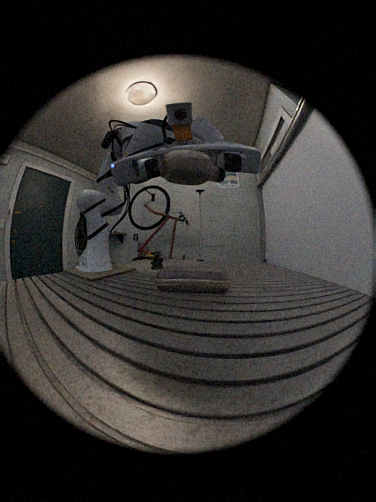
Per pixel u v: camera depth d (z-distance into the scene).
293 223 0.507
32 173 0.613
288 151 0.351
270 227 0.838
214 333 0.140
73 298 0.202
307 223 0.377
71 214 1.507
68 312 0.146
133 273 0.523
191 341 0.126
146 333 0.139
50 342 0.068
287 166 0.424
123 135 0.266
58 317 0.121
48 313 0.119
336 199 0.156
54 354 0.056
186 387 0.061
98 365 0.070
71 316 0.138
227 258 1.558
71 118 0.418
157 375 0.081
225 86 0.303
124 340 0.119
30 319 0.080
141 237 1.903
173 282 0.303
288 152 0.355
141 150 0.191
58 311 0.142
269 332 0.117
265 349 0.089
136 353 0.100
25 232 0.752
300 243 0.452
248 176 1.388
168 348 0.119
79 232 1.638
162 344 0.121
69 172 1.244
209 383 0.068
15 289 0.129
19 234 0.660
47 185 0.939
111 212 0.516
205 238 1.629
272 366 0.062
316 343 0.060
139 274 0.512
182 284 0.303
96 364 0.070
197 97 0.510
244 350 0.098
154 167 0.082
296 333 0.093
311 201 0.315
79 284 0.299
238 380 0.061
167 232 1.776
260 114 0.519
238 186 1.449
